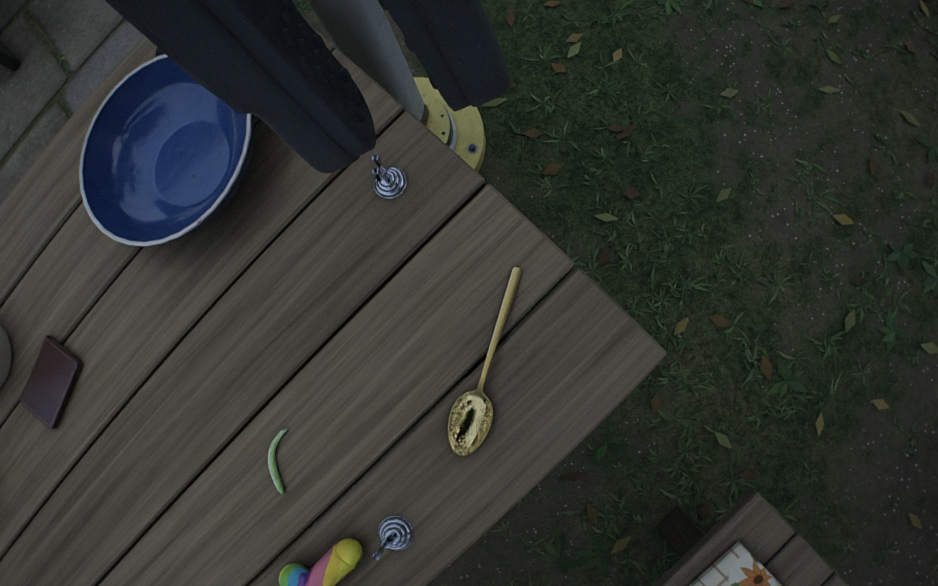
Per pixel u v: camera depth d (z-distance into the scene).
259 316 0.597
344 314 0.585
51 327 0.636
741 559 0.749
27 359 0.636
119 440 0.602
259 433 0.580
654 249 1.283
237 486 0.576
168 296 0.616
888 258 1.201
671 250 1.276
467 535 0.539
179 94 0.627
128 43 1.572
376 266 0.587
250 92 0.071
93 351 0.622
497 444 0.547
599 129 1.334
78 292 0.636
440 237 0.582
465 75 0.077
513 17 1.400
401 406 0.564
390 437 0.562
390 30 0.928
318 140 0.082
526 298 0.562
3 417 0.632
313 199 0.614
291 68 0.070
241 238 0.612
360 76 0.619
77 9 1.636
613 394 0.539
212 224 0.620
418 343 0.570
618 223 1.302
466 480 0.546
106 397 0.611
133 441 0.599
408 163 0.597
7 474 0.620
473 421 0.552
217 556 0.569
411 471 0.555
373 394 0.570
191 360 0.602
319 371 0.580
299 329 0.589
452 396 0.559
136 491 0.591
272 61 0.068
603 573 1.201
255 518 0.569
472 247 0.576
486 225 0.577
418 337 0.571
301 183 0.611
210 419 0.590
